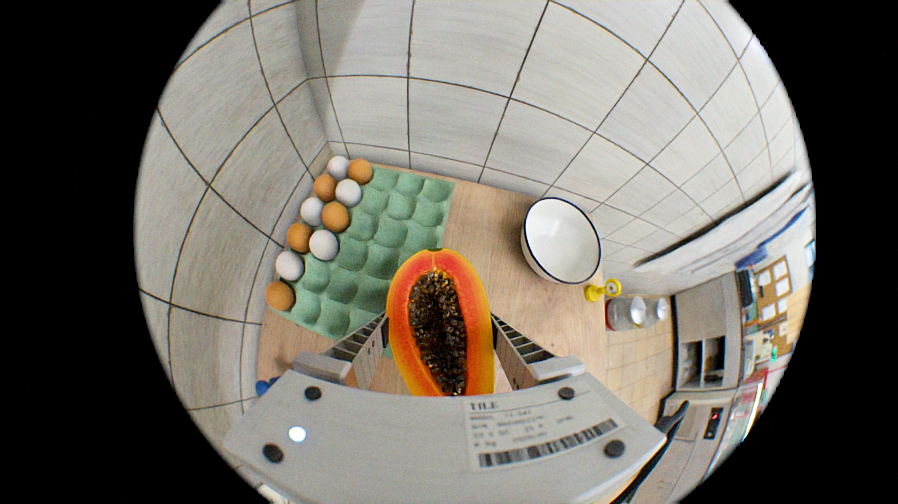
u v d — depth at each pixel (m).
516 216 0.383
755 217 0.198
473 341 0.123
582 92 0.207
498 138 0.307
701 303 1.026
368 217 0.292
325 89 0.218
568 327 0.302
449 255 0.151
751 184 0.166
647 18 0.079
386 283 0.246
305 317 0.204
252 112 0.118
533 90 0.222
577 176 0.354
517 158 0.340
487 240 0.346
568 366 0.068
